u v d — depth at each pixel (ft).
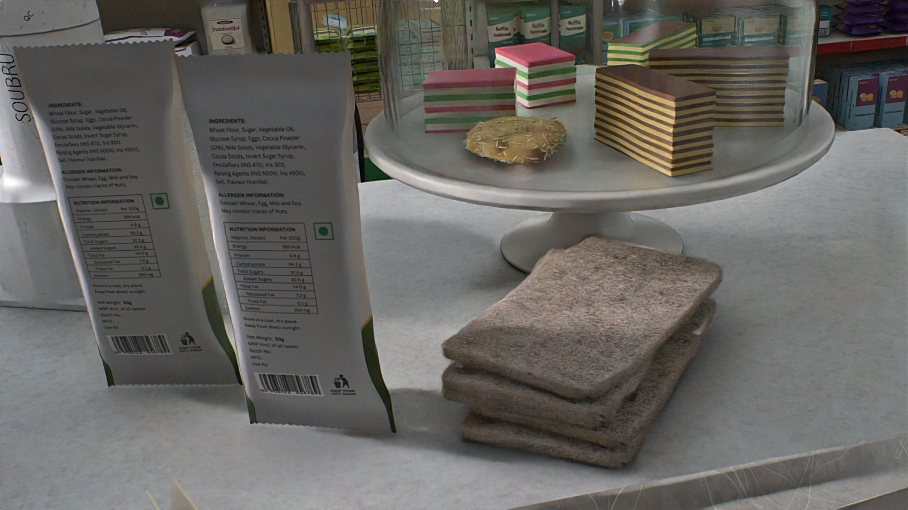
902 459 1.295
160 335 1.540
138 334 1.541
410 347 1.714
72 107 1.383
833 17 11.243
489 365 1.381
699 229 2.139
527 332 1.454
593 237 1.776
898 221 2.111
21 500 1.365
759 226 2.133
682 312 1.493
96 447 1.478
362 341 1.356
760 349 1.630
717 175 1.604
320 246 1.281
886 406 1.449
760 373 1.559
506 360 1.378
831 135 1.741
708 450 1.374
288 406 1.473
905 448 1.299
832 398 1.478
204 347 1.558
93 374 1.694
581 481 1.325
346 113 1.215
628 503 1.229
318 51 10.065
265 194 1.259
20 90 1.832
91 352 1.772
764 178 1.566
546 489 1.314
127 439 1.494
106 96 1.378
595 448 1.354
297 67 1.218
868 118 10.572
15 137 1.878
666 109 1.582
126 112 1.376
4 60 1.808
